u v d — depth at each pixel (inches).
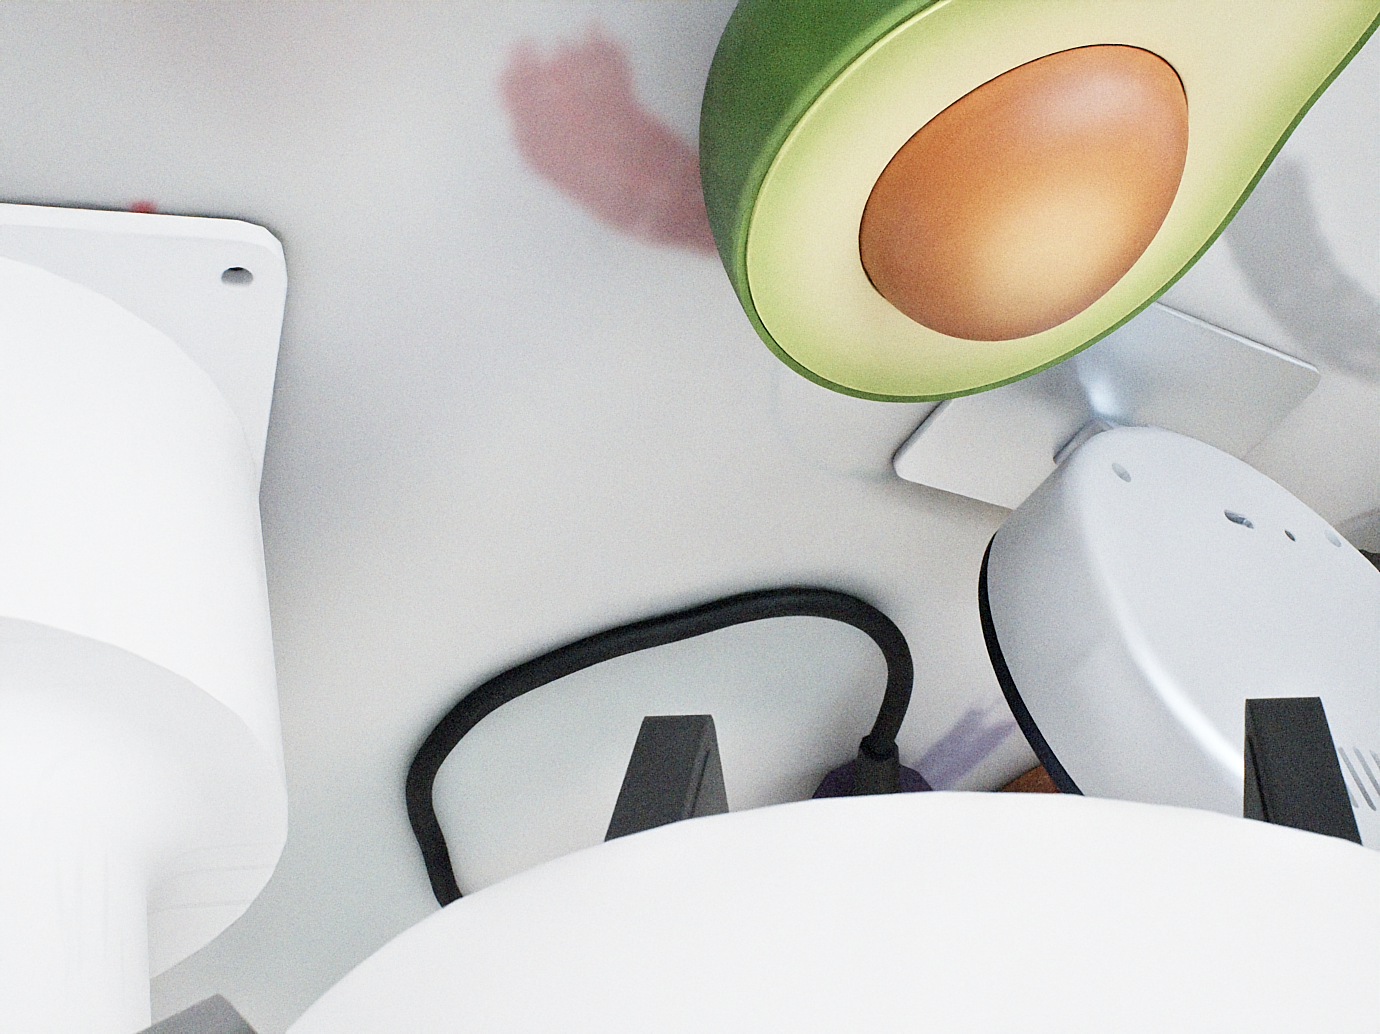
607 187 11.28
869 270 9.70
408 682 14.94
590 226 11.50
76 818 9.32
